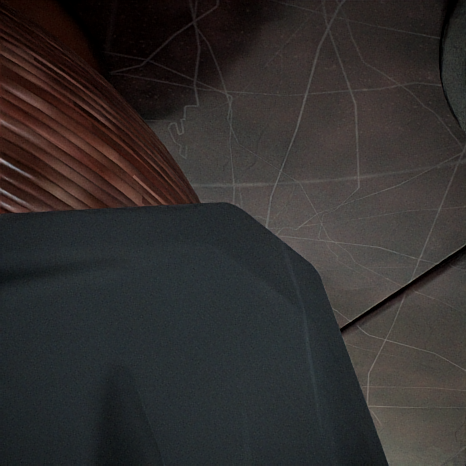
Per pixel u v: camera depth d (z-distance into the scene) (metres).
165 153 0.088
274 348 0.066
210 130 0.127
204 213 0.071
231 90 0.119
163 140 0.130
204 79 0.118
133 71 0.119
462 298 0.155
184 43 0.113
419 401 0.193
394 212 0.137
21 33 0.077
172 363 0.055
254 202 0.140
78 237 0.053
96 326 0.052
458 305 0.157
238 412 0.057
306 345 0.070
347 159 0.128
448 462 0.220
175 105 0.124
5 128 0.067
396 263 0.149
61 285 0.051
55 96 0.073
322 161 0.129
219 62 0.115
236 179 0.136
